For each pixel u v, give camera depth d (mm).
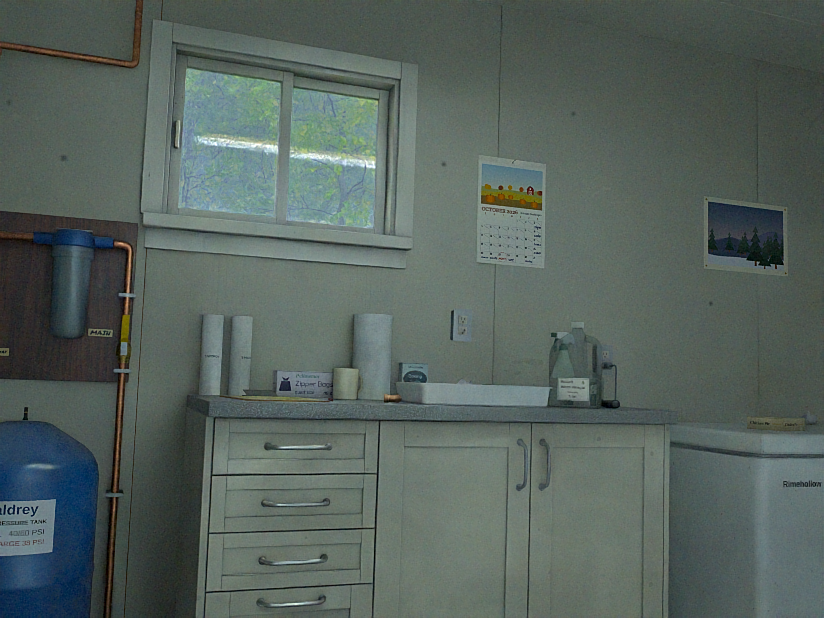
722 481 2591
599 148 3200
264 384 2683
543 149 3112
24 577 1990
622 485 2462
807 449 2503
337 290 2792
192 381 2605
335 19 2859
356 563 2162
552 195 3111
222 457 2055
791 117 3556
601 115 3214
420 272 2902
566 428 2400
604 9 3094
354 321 2713
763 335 3417
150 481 2540
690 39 3333
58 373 2456
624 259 3204
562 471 2394
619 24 3218
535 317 3049
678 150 3332
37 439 2097
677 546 2775
